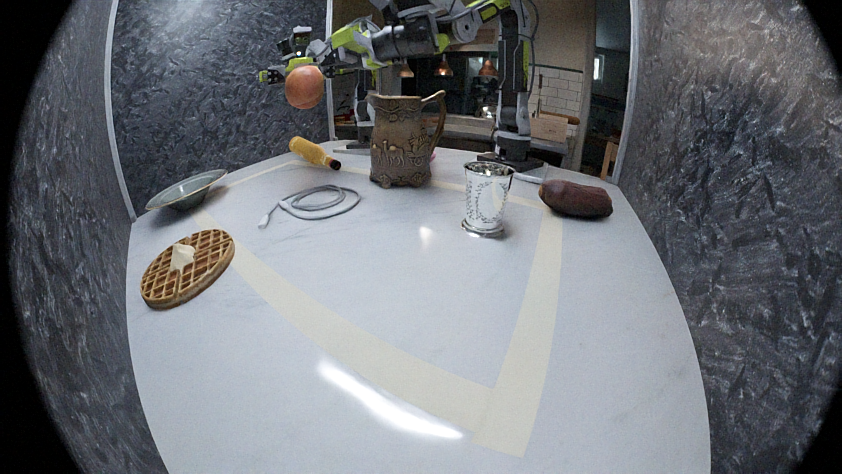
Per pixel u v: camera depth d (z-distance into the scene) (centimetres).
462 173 59.0
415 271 26.7
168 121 39.2
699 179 19.9
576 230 35.8
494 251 30.4
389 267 27.2
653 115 35.9
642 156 42.5
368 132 78.0
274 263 26.4
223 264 23.6
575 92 144.0
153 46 22.8
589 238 33.7
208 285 20.9
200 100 47.0
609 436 10.3
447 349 18.2
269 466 8.1
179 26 27.1
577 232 35.3
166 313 15.9
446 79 349.4
